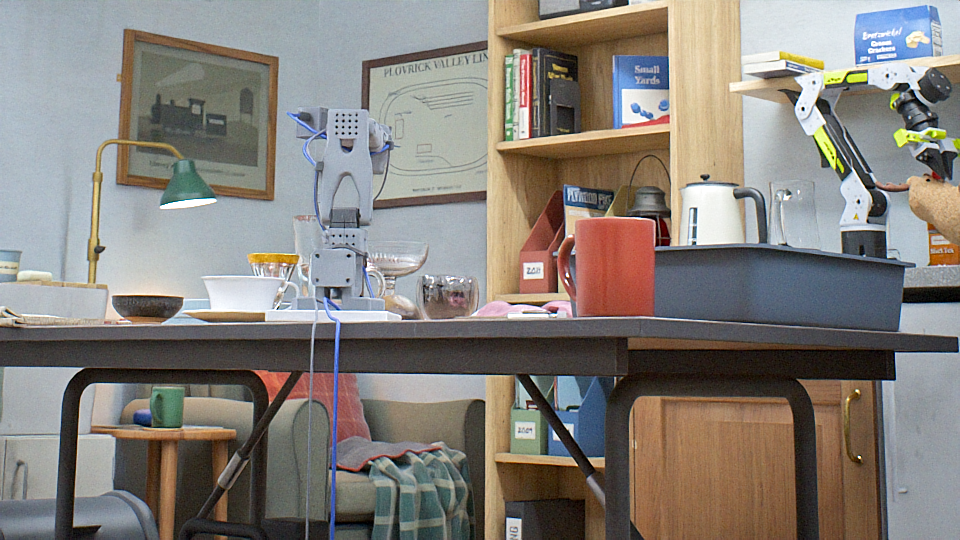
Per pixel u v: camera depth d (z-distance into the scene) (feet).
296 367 6.395
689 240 12.730
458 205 16.536
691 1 14.087
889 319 6.398
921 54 12.622
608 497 5.613
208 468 14.741
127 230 16.262
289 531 7.398
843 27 13.861
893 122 13.408
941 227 11.262
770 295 5.796
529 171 15.363
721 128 14.142
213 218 17.020
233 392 15.663
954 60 12.304
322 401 15.635
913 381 10.865
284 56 17.992
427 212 16.813
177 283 16.594
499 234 14.961
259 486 8.529
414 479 14.692
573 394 14.390
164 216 16.594
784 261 5.868
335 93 18.042
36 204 15.588
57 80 15.935
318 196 6.942
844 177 12.053
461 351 5.828
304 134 7.720
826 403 11.388
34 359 7.605
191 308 8.320
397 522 14.603
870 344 6.084
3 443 12.738
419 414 15.835
